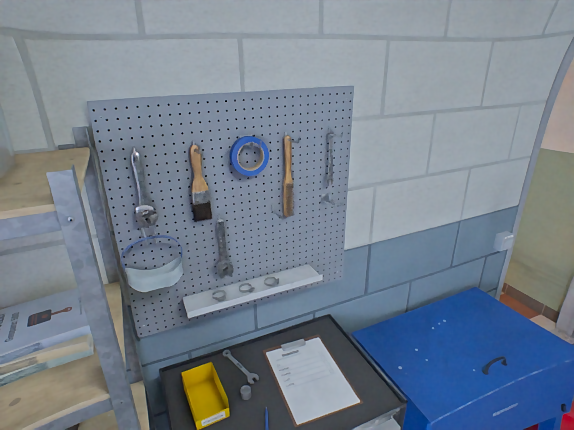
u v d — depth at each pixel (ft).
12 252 2.992
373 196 4.427
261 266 3.993
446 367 4.318
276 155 3.589
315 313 4.725
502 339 4.721
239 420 3.431
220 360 4.137
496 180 5.320
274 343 4.370
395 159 4.354
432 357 4.472
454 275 5.715
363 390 3.720
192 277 3.683
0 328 2.518
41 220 1.751
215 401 3.617
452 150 4.707
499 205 5.569
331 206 4.103
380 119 4.057
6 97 2.623
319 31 3.416
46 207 1.740
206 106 3.146
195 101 3.094
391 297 5.249
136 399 3.695
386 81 3.921
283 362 4.077
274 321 4.471
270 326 4.479
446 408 3.812
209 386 3.788
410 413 3.980
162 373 3.972
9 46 2.543
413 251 5.091
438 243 5.262
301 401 3.602
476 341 4.699
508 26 4.360
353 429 3.305
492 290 6.387
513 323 4.999
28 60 2.601
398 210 4.681
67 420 2.201
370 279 4.923
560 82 5.078
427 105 4.270
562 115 8.159
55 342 2.437
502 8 4.223
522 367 4.312
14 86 2.619
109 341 2.115
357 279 4.824
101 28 2.702
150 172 3.147
